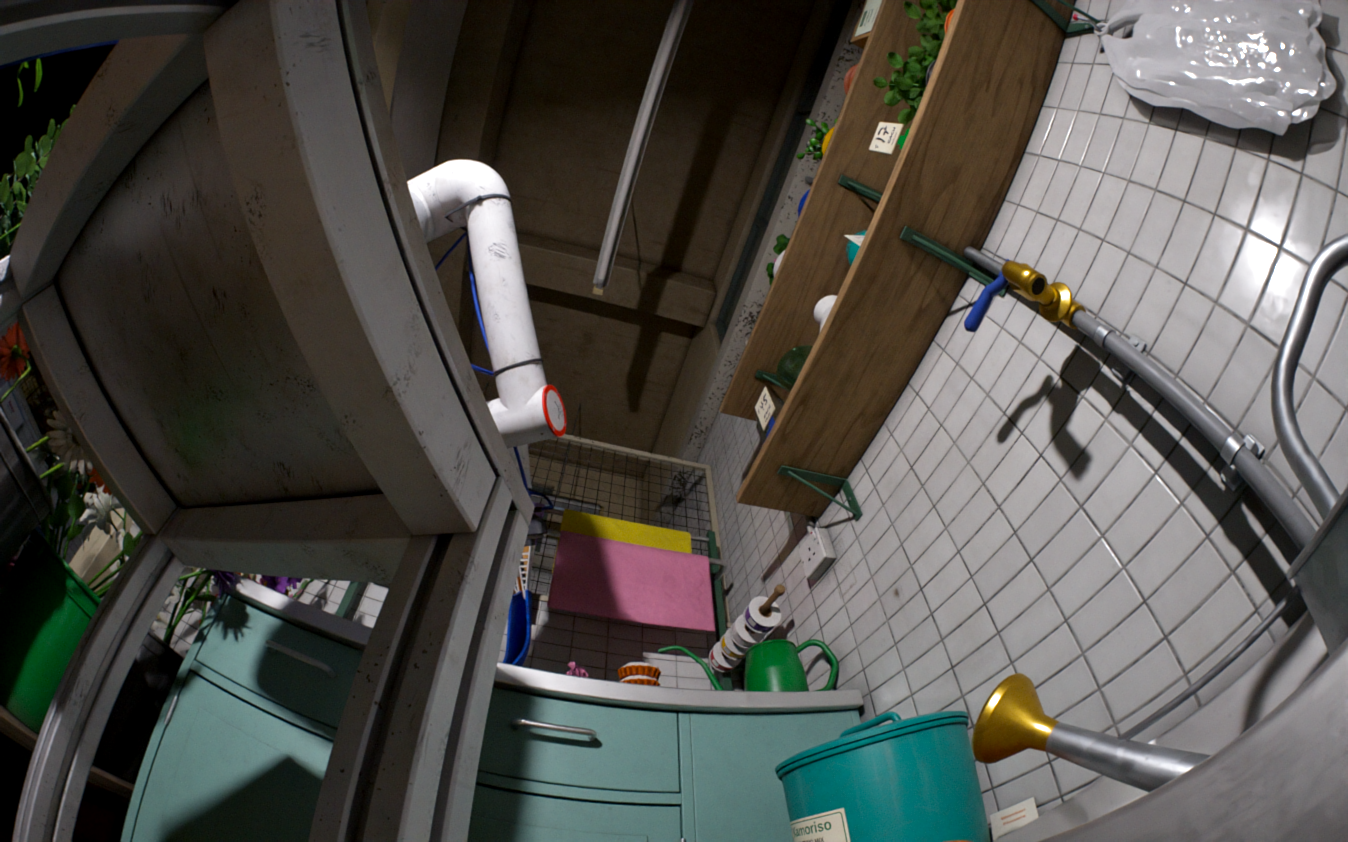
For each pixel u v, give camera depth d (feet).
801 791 1.282
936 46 1.835
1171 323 0.987
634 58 6.545
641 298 8.636
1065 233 1.530
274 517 0.686
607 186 8.017
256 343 0.526
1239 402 0.687
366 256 0.401
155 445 0.643
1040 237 1.692
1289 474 0.464
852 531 2.928
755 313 5.894
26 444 2.327
